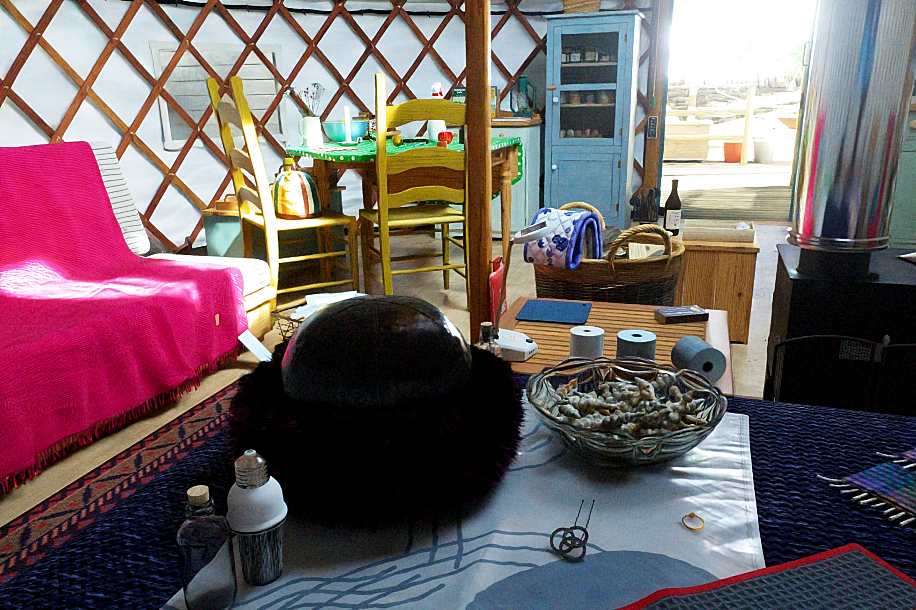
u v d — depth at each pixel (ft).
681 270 9.539
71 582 1.999
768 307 11.078
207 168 14.921
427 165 10.315
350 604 1.876
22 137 12.056
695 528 2.147
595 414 2.597
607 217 16.255
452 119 10.177
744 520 2.197
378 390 2.147
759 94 44.936
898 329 5.306
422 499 2.180
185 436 7.320
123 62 13.321
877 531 2.142
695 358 4.570
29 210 8.565
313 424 2.113
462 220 10.856
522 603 1.865
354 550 2.092
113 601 1.920
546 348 5.365
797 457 2.560
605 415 2.701
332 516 2.183
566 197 16.427
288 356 2.289
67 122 12.512
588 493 2.354
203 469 2.575
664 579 1.944
